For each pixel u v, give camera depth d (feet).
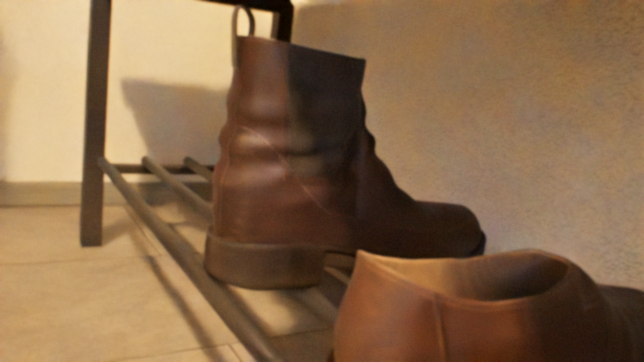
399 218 1.564
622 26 1.625
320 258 1.452
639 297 1.311
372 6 2.699
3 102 3.306
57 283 2.426
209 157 4.042
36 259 2.657
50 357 1.854
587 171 1.724
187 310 2.331
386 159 2.604
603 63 1.677
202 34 3.813
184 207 3.878
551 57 1.836
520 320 0.945
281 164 1.357
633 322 1.145
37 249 2.783
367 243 1.533
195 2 3.740
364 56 2.757
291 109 1.328
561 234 1.804
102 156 2.820
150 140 3.801
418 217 1.607
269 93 1.314
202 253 3.026
